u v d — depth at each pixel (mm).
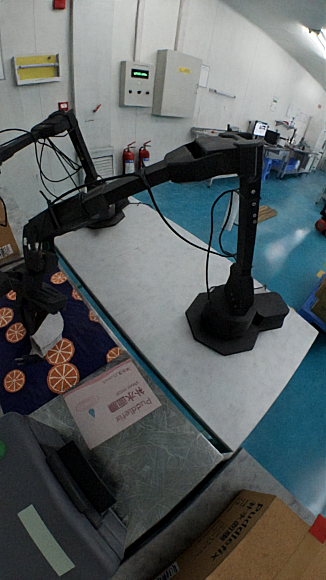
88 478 261
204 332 548
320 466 956
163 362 494
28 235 304
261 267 1996
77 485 243
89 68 1349
